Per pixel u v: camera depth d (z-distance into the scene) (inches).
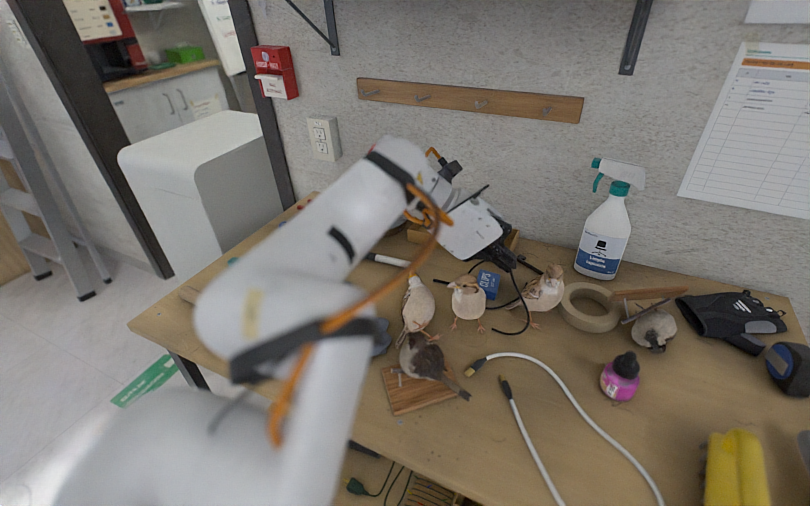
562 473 20.64
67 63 59.54
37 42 56.18
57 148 72.54
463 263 35.22
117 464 10.32
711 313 28.29
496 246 25.54
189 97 94.78
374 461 42.11
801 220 28.25
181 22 101.75
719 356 26.35
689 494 19.67
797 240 29.04
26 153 64.79
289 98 40.43
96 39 76.57
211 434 10.89
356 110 39.61
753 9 23.35
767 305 30.02
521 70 30.90
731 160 28.09
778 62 24.26
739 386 24.49
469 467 21.01
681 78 26.80
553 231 37.40
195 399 12.03
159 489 10.50
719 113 26.91
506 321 29.42
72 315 75.14
